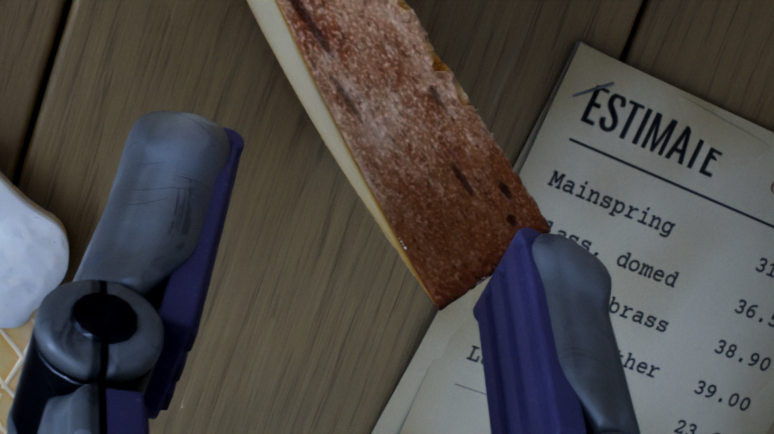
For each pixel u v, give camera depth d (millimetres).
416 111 162
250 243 279
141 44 261
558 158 287
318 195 279
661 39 288
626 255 300
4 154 260
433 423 300
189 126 136
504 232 171
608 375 132
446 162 165
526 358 134
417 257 169
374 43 158
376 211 189
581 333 135
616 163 292
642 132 291
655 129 291
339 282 286
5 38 254
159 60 262
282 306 285
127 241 118
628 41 289
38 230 257
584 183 291
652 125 291
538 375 130
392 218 166
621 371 134
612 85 285
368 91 160
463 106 164
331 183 279
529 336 135
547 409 126
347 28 156
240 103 269
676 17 287
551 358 131
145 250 117
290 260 282
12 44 255
